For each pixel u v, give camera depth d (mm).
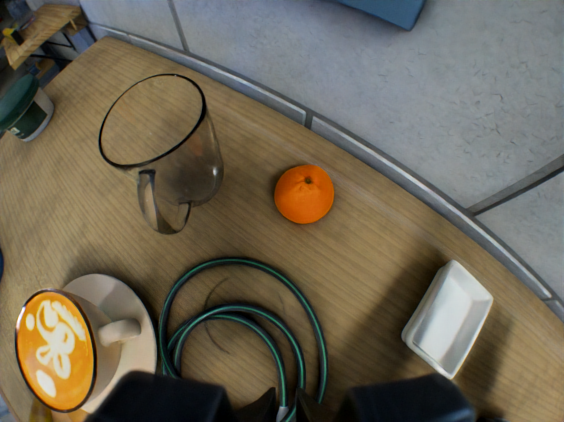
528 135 111
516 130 116
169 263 217
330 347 191
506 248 205
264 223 233
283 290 210
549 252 153
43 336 116
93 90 313
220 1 187
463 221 226
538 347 171
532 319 187
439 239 228
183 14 229
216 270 216
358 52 160
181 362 183
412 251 223
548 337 173
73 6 341
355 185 250
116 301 192
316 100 236
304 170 201
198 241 226
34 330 116
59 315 126
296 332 197
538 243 160
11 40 315
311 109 253
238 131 274
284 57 211
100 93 309
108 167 257
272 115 283
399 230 232
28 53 296
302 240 228
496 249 215
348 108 218
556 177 109
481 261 218
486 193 177
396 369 181
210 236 228
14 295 188
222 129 275
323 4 141
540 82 81
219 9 197
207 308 203
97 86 316
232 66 270
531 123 104
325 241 227
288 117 293
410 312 201
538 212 141
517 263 203
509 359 172
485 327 190
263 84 266
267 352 190
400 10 102
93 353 117
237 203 241
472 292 193
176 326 196
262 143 268
